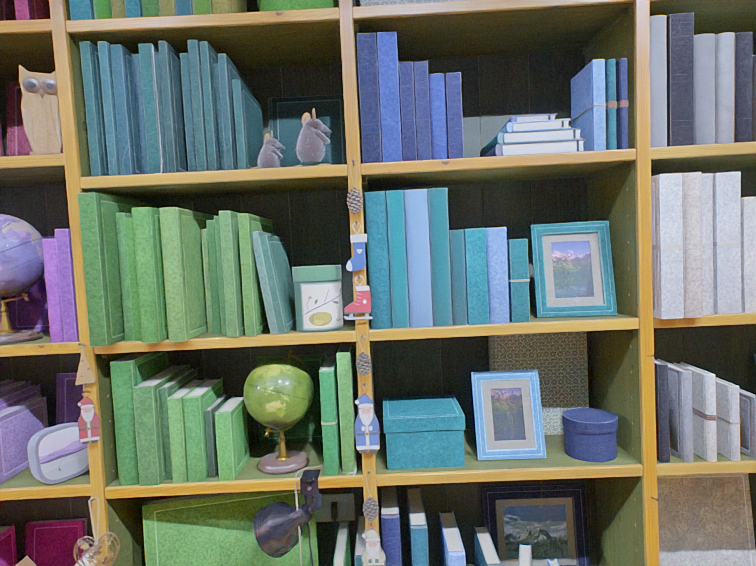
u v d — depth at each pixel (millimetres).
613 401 1497
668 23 1303
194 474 1372
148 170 1380
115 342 1337
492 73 1592
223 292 1350
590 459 1378
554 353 1574
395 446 1384
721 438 1392
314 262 1633
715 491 1630
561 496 1649
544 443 1417
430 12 1285
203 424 1390
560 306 1403
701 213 1286
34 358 1661
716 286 1336
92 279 1288
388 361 1648
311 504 1346
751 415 1362
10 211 1635
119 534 1434
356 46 1423
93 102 1320
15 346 1347
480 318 1340
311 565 1537
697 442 1397
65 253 1343
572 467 1352
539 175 1507
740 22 1454
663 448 1354
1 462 1417
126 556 1466
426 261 1339
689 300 1295
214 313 1400
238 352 1652
